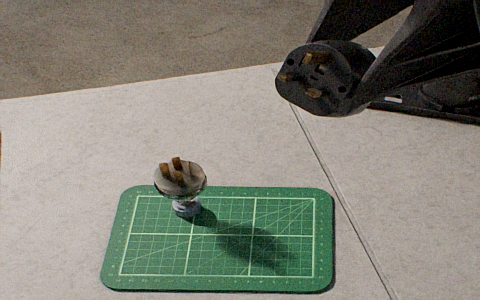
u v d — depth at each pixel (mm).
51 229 646
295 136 725
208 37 1970
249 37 1971
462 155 708
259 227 645
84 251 630
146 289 602
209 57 1915
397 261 624
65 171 692
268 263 619
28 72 1867
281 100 760
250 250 628
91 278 612
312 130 731
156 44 1948
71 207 663
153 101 758
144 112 747
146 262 619
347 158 705
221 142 719
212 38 1967
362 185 682
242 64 1897
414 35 419
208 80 780
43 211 660
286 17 2029
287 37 1972
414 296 601
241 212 656
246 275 611
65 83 1842
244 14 2037
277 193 672
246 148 714
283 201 665
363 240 641
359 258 626
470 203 668
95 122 737
